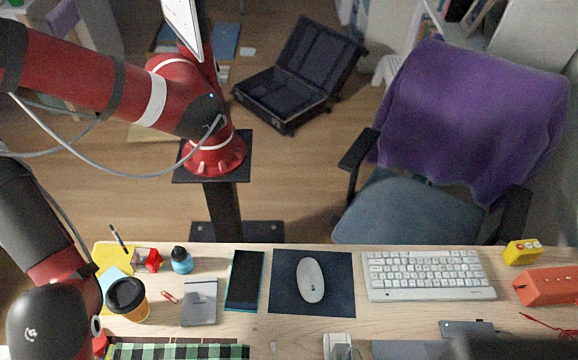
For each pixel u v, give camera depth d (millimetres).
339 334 762
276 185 2051
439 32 1706
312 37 2589
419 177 1869
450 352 143
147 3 3617
